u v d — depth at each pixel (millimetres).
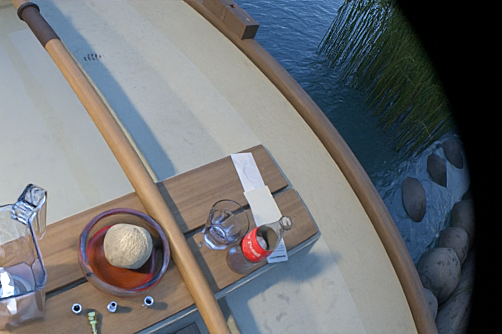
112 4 1113
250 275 735
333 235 725
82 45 1100
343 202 681
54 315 699
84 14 1166
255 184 786
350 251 686
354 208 652
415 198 1714
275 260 721
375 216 584
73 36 1118
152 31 1028
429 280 1463
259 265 719
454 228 1555
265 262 721
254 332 777
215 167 803
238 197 775
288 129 774
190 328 848
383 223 566
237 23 729
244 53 777
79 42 1106
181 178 793
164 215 718
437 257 1447
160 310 696
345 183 660
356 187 620
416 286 504
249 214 760
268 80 762
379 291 618
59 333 687
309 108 675
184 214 763
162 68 1035
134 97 1015
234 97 882
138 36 1070
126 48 1094
